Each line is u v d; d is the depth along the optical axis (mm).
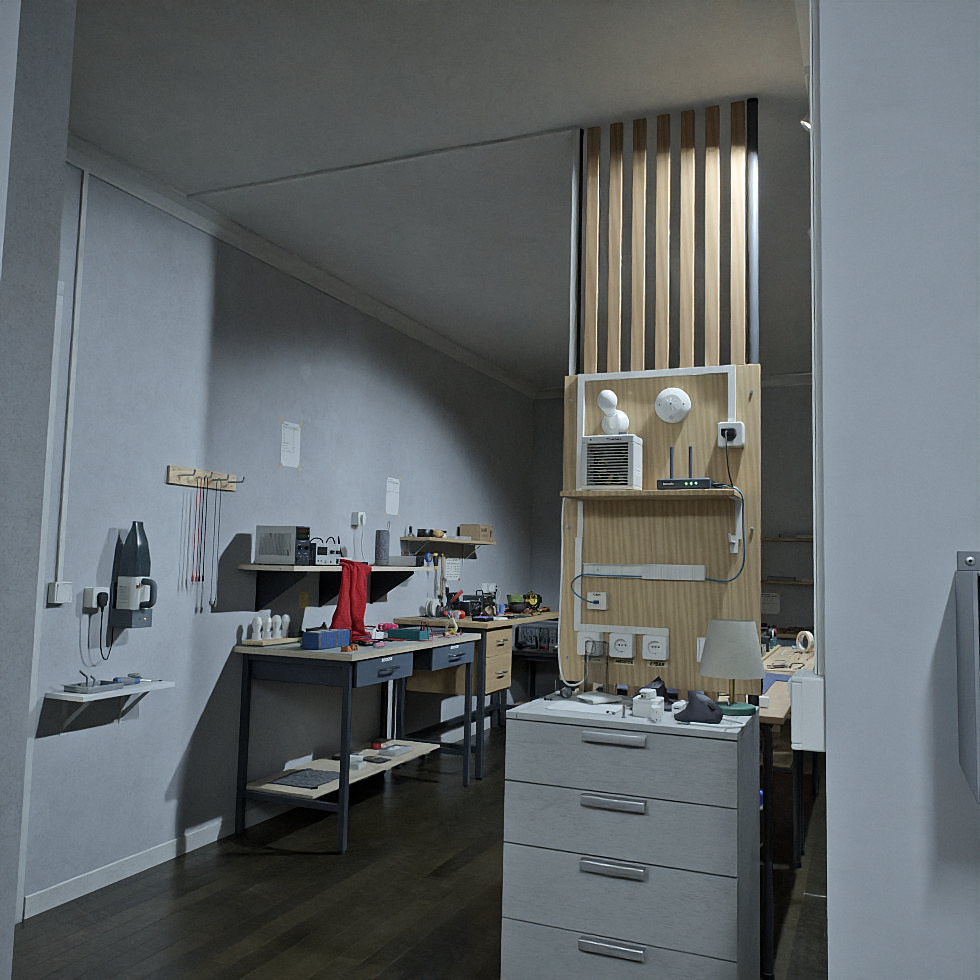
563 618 2762
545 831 2267
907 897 796
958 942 778
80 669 3113
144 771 3380
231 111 2852
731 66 2528
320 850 3637
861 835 815
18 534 1357
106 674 3218
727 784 2104
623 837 2189
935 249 834
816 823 4192
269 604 4093
